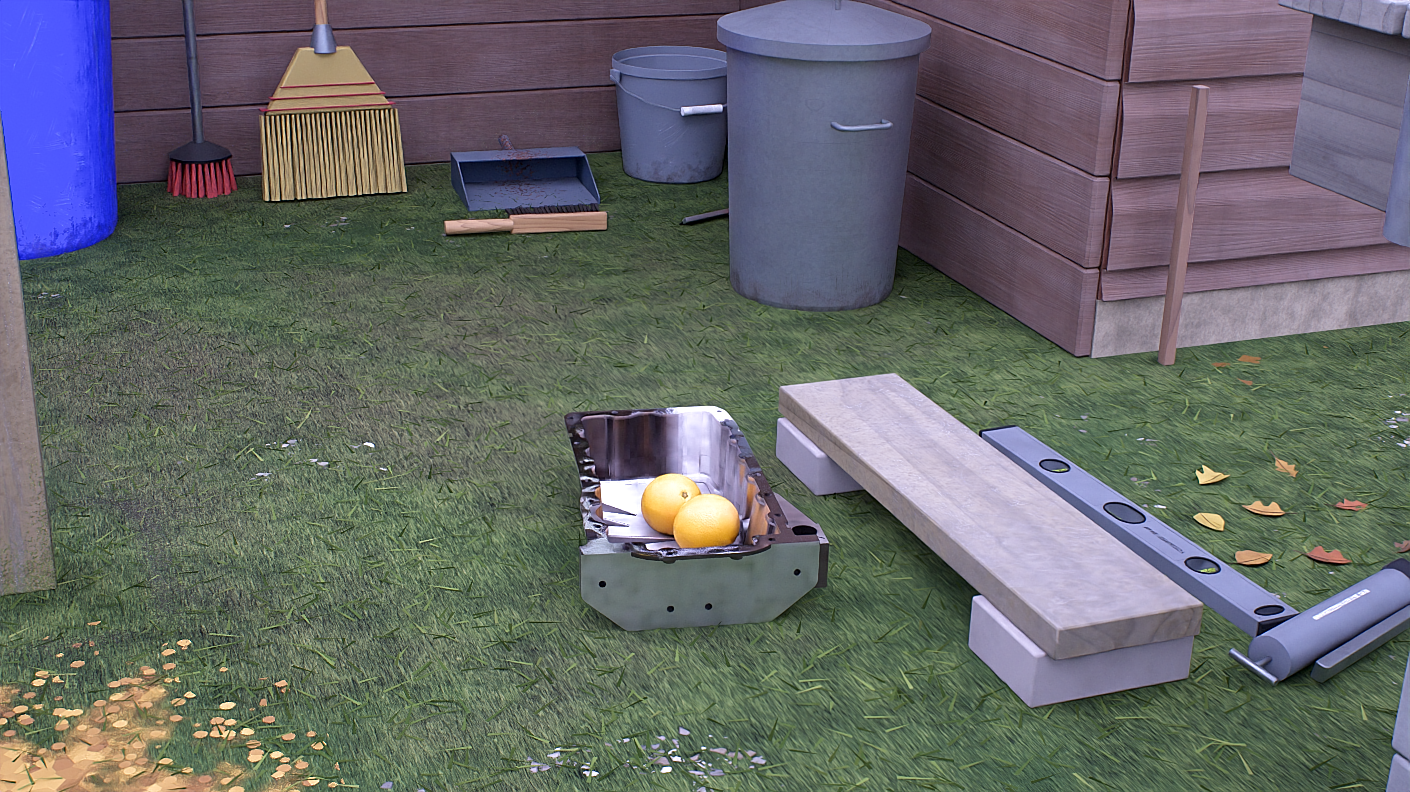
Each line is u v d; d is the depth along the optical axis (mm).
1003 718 1899
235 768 1779
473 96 3951
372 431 2573
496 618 2070
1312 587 2194
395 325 2991
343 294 3132
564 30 3968
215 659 1973
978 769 1809
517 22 3929
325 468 2450
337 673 1951
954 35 3179
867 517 2348
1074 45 2823
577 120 4053
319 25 3607
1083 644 1883
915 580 2186
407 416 2628
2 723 1841
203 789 1742
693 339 2962
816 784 1777
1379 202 1406
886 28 2971
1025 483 2211
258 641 2011
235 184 3732
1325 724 1903
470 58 3917
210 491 2373
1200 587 2150
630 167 3895
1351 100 1423
